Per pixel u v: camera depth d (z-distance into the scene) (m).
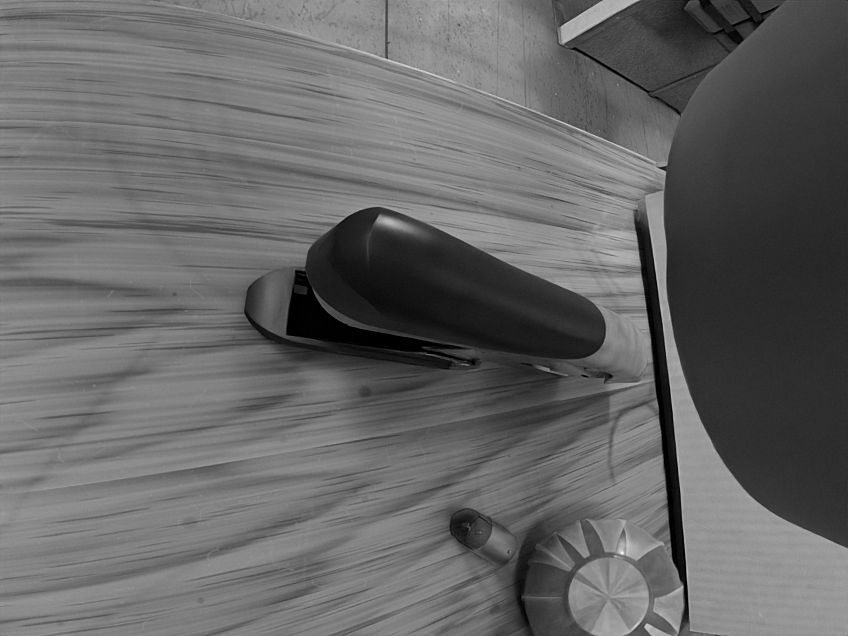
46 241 0.100
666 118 2.293
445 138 0.216
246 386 0.145
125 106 0.117
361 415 0.175
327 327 0.165
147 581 0.112
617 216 0.314
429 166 0.208
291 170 0.161
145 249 0.123
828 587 0.253
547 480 0.242
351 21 1.073
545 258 0.259
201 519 0.128
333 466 0.164
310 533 0.154
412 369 0.193
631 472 0.296
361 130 0.184
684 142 0.053
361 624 0.162
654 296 0.330
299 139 0.164
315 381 0.163
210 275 0.139
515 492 0.226
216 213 0.141
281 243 0.158
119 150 0.116
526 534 0.228
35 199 0.096
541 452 0.241
